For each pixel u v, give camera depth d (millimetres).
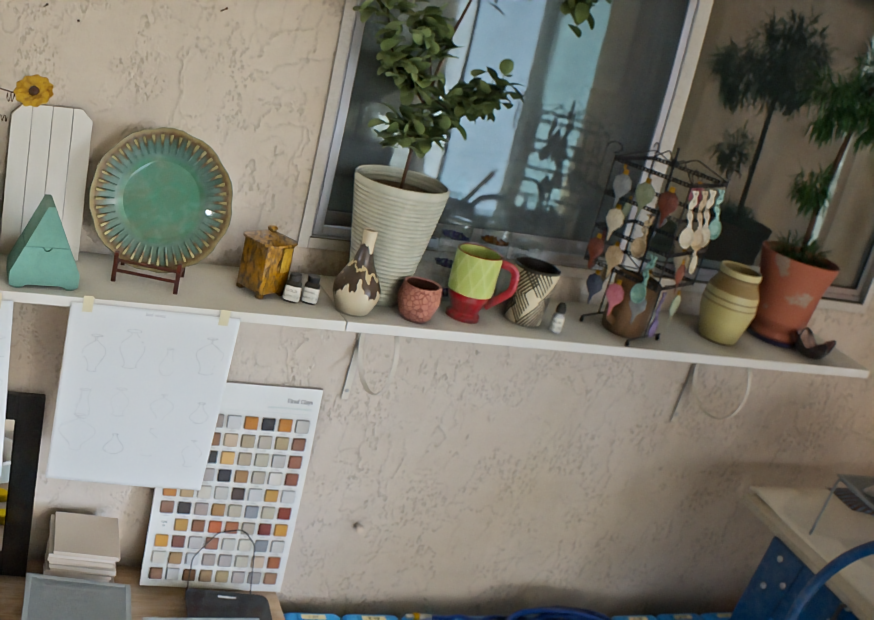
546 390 1960
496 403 1974
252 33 1656
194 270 1795
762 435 2015
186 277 1757
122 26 1655
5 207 1751
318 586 2183
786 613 1635
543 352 1920
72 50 1674
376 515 2096
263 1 1632
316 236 1811
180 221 1680
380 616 2083
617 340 1685
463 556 2152
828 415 1994
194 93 1703
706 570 2193
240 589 2074
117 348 1657
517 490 2070
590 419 1991
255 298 1695
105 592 1950
